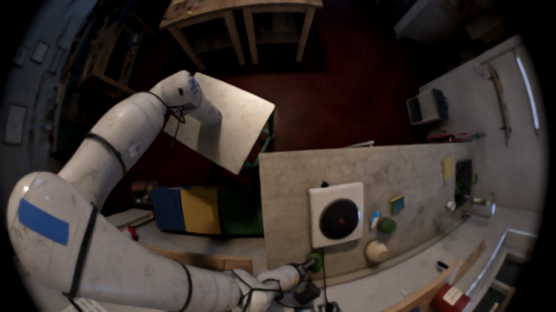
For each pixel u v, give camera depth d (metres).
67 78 0.779
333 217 0.494
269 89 1.505
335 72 1.511
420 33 1.207
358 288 0.452
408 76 1.513
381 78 1.510
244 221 1.028
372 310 0.310
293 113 1.495
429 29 1.033
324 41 1.527
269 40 1.177
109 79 0.977
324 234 0.501
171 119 0.647
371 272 0.514
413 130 1.485
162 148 1.489
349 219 0.494
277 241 0.569
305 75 1.510
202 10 0.718
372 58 1.520
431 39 1.202
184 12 0.720
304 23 0.941
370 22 1.548
